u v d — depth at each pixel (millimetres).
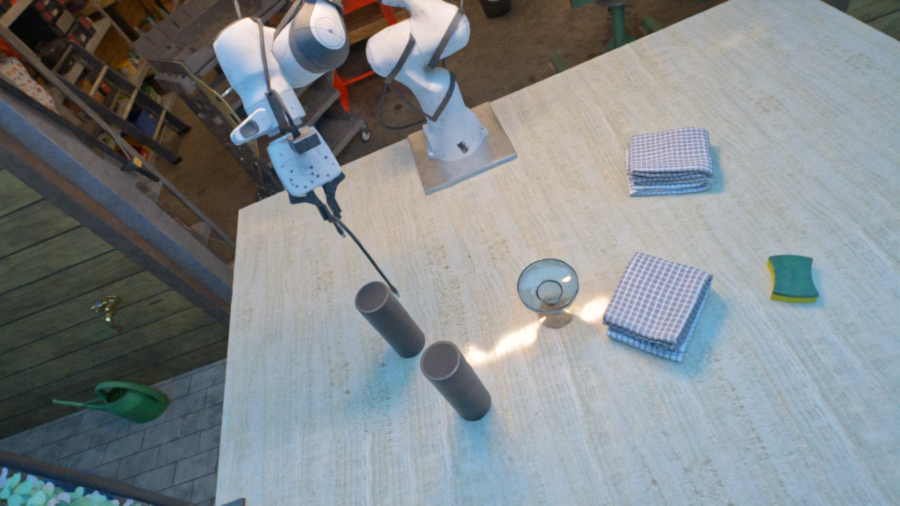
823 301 876
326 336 1169
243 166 2890
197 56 2220
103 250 1779
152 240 1855
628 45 1492
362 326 1154
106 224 1698
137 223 1783
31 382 2259
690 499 759
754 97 1214
